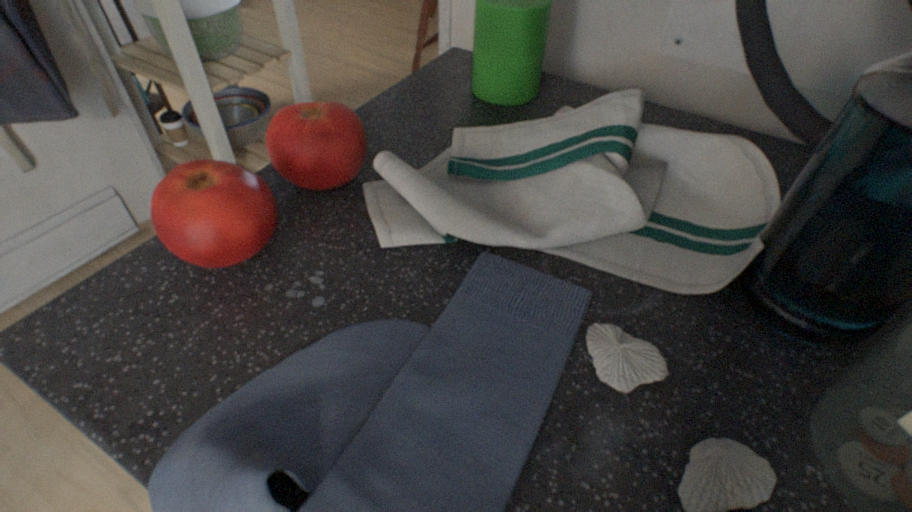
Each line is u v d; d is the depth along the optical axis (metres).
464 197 0.318
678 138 0.344
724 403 0.240
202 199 0.253
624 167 0.325
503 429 0.223
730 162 0.336
